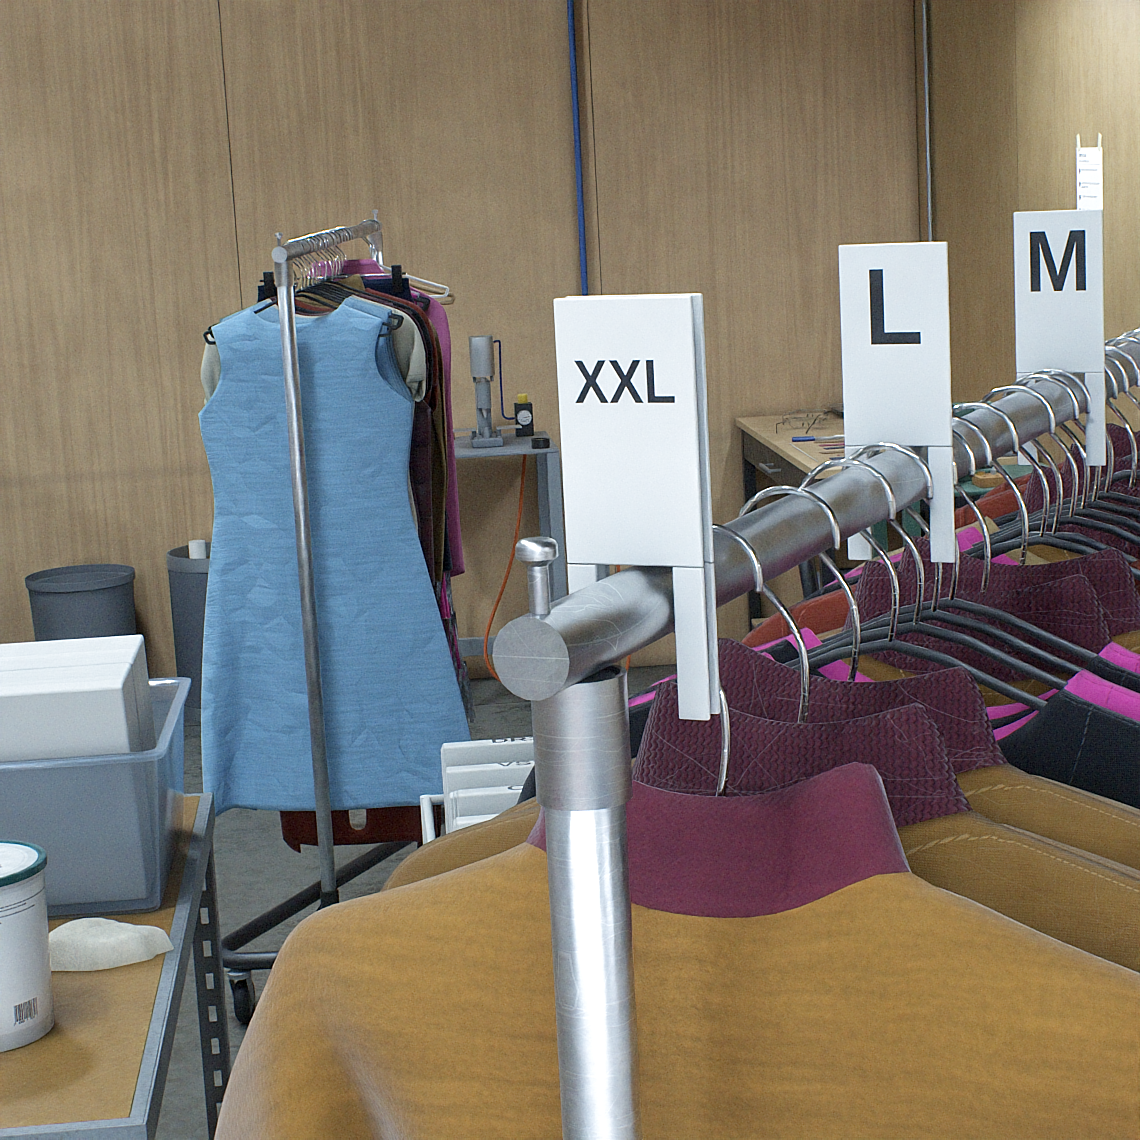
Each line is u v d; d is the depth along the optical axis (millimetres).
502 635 883
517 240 8032
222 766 5058
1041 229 1591
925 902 1003
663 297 936
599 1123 934
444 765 3402
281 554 4958
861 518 1178
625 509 960
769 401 8208
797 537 1094
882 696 1204
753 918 1029
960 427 1366
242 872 6169
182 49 7822
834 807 1016
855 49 8027
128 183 7880
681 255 8093
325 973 1121
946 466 1270
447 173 7972
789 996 1018
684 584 955
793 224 8110
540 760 913
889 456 1255
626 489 958
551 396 8135
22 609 8092
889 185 8118
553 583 7707
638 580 948
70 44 7786
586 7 7920
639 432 951
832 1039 1010
